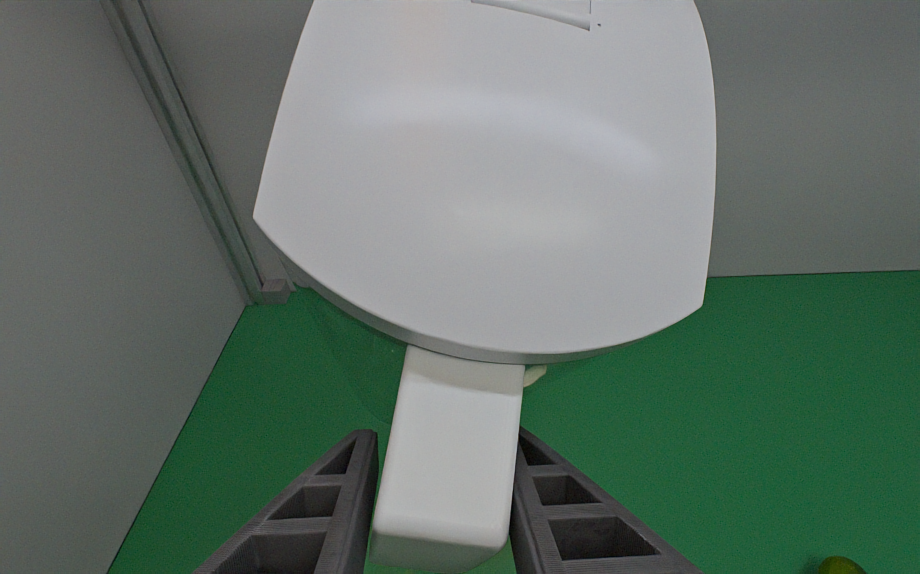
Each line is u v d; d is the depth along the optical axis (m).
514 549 0.087
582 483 0.088
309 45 0.093
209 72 0.678
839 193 0.803
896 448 0.640
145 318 0.648
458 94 0.087
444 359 0.092
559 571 0.067
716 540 0.564
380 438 0.689
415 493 0.083
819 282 0.898
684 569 0.067
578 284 0.085
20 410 0.470
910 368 0.738
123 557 0.581
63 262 0.524
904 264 0.903
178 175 0.730
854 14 0.628
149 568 0.570
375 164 0.084
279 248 0.086
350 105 0.087
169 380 0.693
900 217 0.834
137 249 0.637
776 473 0.622
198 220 0.778
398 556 0.098
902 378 0.725
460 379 0.091
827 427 0.669
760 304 0.861
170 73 0.664
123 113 0.620
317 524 0.077
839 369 0.743
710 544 0.561
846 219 0.837
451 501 0.083
